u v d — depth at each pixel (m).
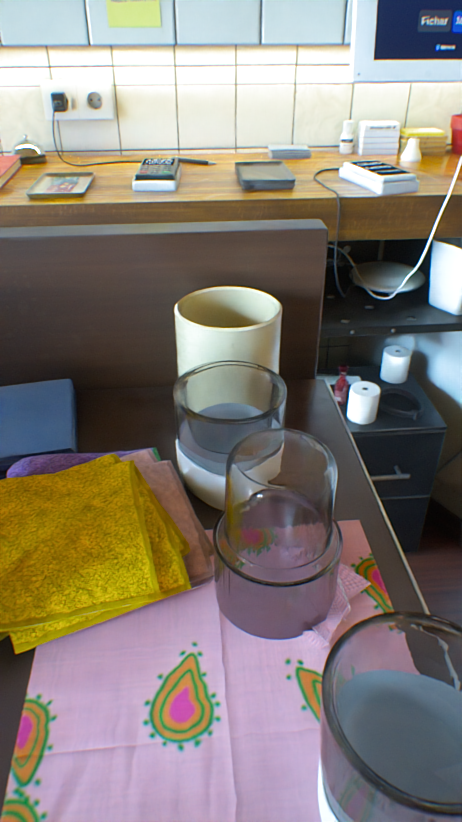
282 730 0.334
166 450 0.551
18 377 0.625
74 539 0.406
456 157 1.528
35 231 0.563
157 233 0.559
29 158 1.450
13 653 0.376
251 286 0.594
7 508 0.423
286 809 0.301
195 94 1.501
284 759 0.322
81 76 1.457
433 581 1.649
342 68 1.500
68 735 0.332
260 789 0.309
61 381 0.609
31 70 1.441
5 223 1.165
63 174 1.332
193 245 0.566
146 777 0.314
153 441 0.563
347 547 0.450
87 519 0.418
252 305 0.585
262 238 0.569
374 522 0.473
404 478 1.474
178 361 0.560
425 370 1.688
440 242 1.345
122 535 0.410
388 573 0.430
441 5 0.987
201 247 0.568
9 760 0.322
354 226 1.233
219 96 1.509
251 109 1.532
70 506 0.430
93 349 0.616
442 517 1.789
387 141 1.538
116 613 0.389
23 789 0.309
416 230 1.250
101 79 1.465
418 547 1.754
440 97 1.558
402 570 0.432
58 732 0.334
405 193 1.221
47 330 0.599
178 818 0.298
